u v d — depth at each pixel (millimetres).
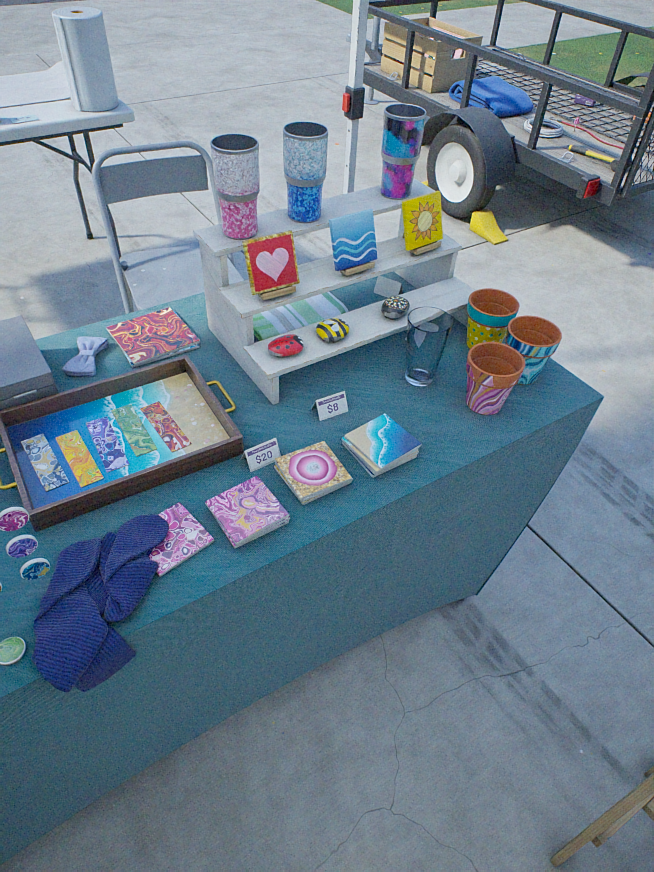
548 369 1375
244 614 1057
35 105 2390
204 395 1236
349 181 1920
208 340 1397
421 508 1175
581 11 3873
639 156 2716
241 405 1250
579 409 1288
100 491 1030
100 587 944
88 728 1018
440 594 1612
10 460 1062
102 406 1217
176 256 2206
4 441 1092
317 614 1237
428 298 1410
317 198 1270
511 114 3445
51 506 997
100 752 1108
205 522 1043
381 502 1089
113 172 2049
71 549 983
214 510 1032
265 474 1124
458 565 1526
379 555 1210
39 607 922
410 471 1144
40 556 983
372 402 1273
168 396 1246
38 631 878
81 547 989
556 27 4056
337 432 1208
